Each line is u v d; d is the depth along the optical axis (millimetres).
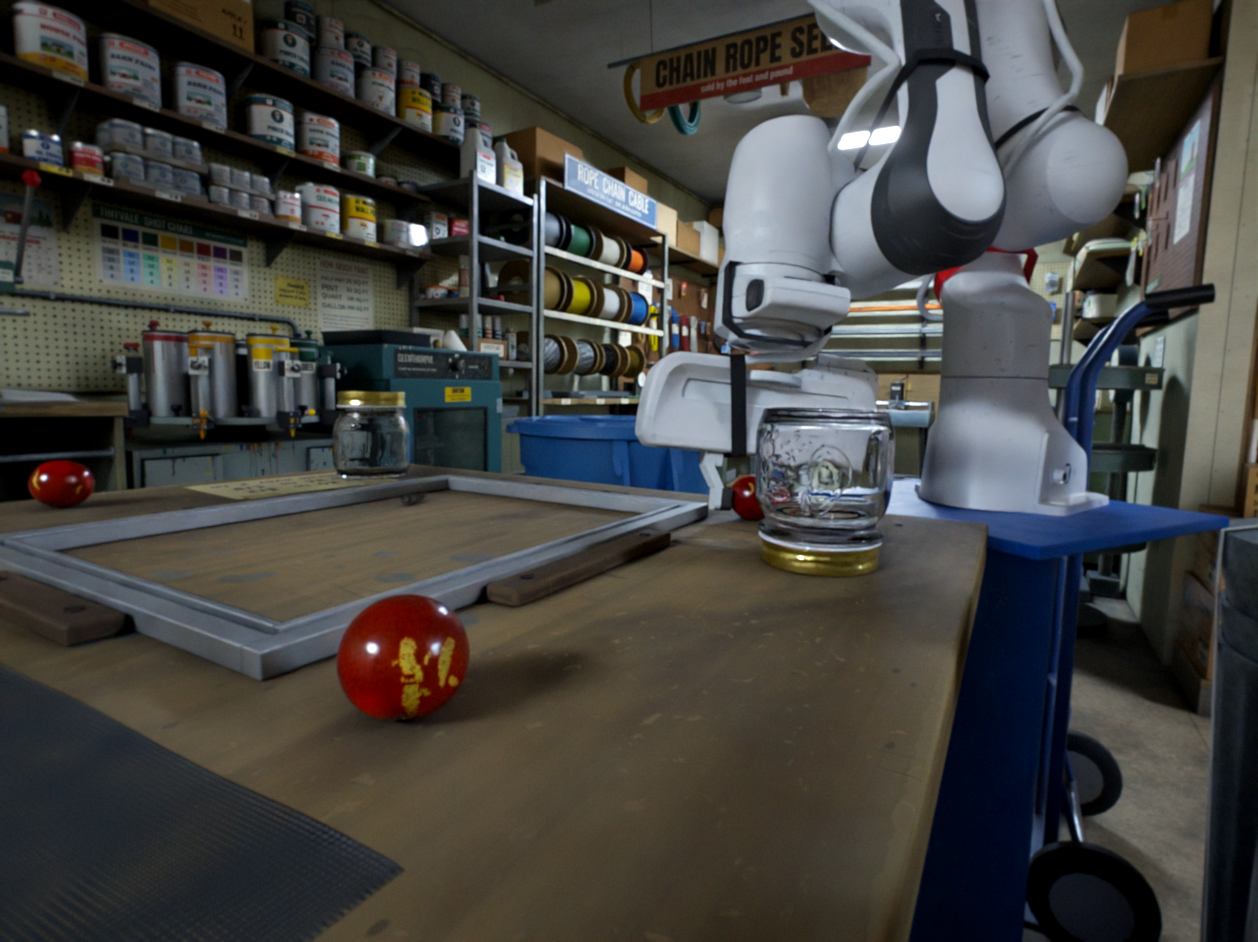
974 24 490
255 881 135
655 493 679
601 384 5096
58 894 133
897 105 4179
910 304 5776
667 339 5767
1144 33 2404
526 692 229
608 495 594
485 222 3819
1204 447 2305
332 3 2965
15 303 2100
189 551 406
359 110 2882
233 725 201
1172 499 2457
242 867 137
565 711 216
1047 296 5245
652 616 309
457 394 2879
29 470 2127
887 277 529
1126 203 3433
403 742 194
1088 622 2719
